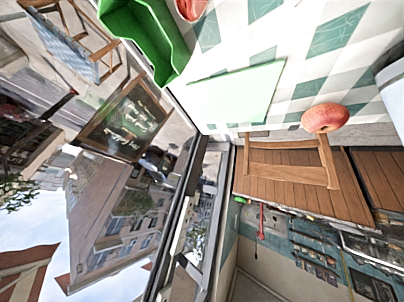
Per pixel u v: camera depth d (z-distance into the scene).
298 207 1.083
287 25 0.138
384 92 0.132
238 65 0.200
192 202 0.651
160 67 0.214
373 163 0.946
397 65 0.118
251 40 0.163
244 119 0.316
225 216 1.420
